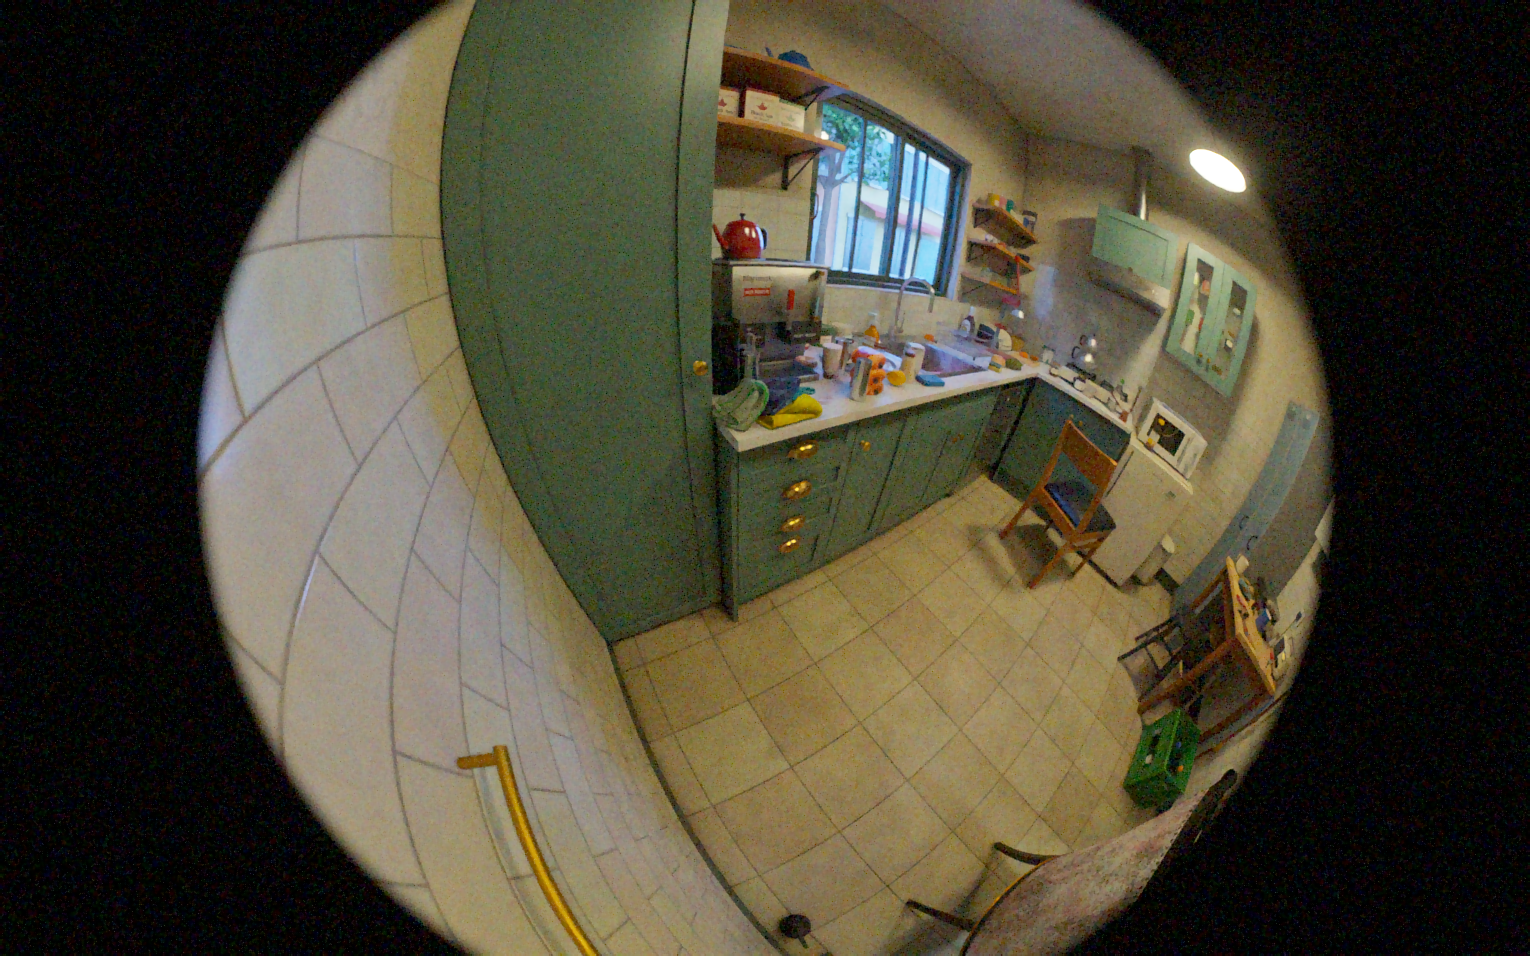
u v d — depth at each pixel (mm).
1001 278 1914
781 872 522
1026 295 1850
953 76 746
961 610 1347
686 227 511
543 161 312
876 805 708
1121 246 936
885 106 827
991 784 685
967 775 741
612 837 258
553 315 488
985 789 675
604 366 597
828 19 456
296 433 62
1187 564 1034
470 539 343
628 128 344
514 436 555
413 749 85
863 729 948
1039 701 917
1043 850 357
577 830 204
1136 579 1300
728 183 859
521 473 602
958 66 695
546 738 300
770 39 502
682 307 605
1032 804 554
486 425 513
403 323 215
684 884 297
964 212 1405
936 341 1664
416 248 213
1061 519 1284
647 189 437
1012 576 1491
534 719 301
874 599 1414
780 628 1291
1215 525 810
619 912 116
